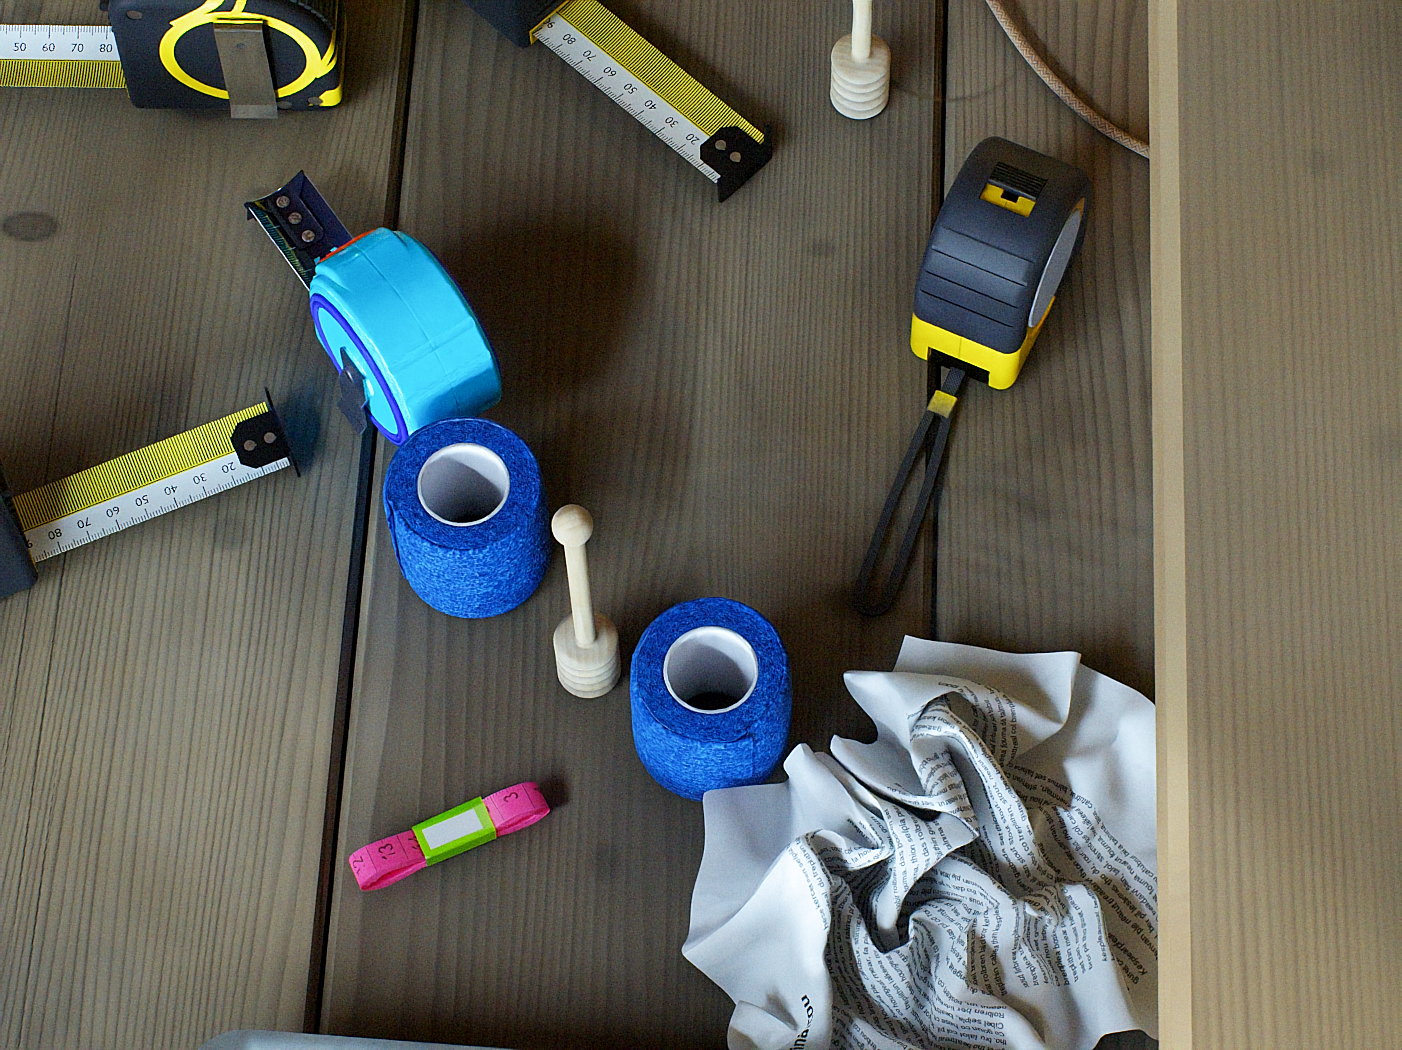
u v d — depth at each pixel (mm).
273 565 1156
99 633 1146
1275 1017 565
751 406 1178
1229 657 592
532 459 1113
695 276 1201
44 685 1138
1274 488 606
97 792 1122
